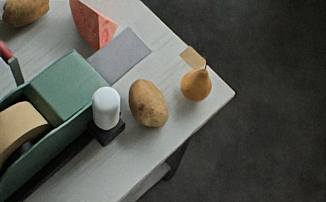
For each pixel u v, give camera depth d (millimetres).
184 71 1465
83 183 1355
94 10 1413
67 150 1347
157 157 1389
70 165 1366
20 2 1410
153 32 1493
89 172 1365
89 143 1372
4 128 1169
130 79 1447
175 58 1475
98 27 1413
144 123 1368
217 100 1447
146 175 1376
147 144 1397
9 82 1420
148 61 1466
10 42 1455
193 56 1479
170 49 1482
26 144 1219
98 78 1281
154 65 1464
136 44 1372
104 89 1193
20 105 1212
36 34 1467
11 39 1457
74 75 1272
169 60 1472
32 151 1188
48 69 1271
